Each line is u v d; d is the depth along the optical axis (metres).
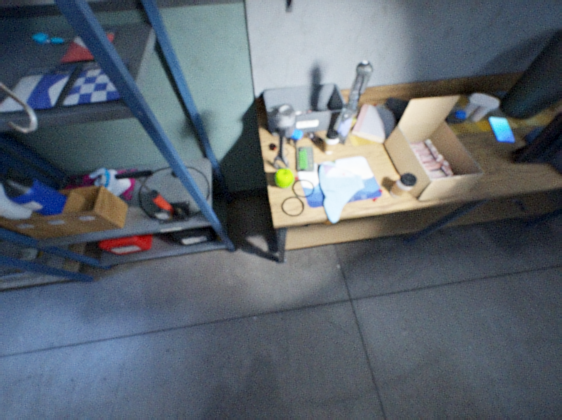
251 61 0.903
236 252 1.632
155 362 1.305
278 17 0.783
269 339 1.358
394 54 0.962
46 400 1.223
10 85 0.571
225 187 1.627
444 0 0.811
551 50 0.890
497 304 1.446
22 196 0.840
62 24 0.725
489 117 1.085
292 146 1.000
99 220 1.031
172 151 0.674
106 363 1.304
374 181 0.899
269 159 0.963
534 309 1.429
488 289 1.492
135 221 1.153
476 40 0.960
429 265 1.574
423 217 1.518
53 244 1.101
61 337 1.371
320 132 1.043
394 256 1.608
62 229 1.055
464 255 1.608
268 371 1.280
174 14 0.744
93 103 0.532
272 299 1.471
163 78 0.922
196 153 1.334
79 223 1.029
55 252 1.188
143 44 0.670
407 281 1.521
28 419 1.185
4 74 0.596
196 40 0.819
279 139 0.778
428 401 1.209
